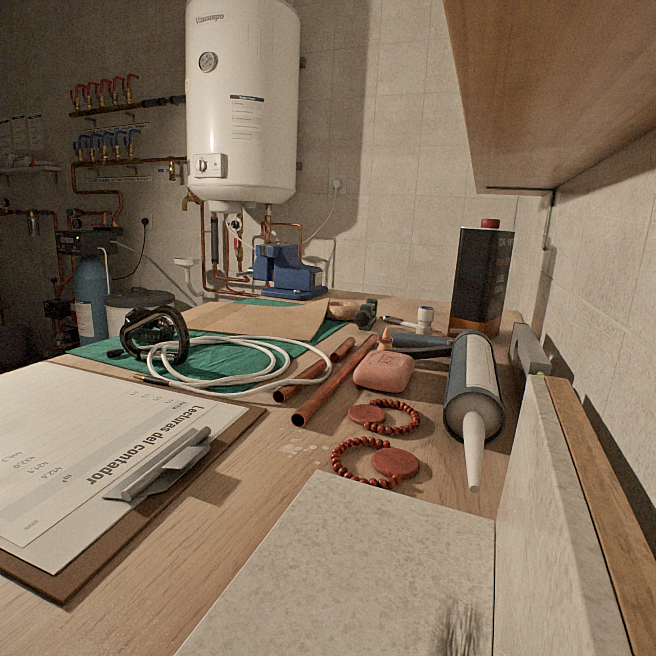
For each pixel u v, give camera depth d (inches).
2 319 111.26
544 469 4.88
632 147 12.10
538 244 30.85
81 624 6.54
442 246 62.61
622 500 3.98
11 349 100.60
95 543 8.22
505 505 7.63
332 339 24.87
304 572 7.17
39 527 8.44
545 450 5.03
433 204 61.62
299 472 11.43
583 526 3.61
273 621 6.18
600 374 12.62
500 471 11.84
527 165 17.96
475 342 18.62
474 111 10.41
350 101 62.66
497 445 13.32
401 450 12.46
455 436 13.45
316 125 65.72
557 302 20.96
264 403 15.70
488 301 24.51
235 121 52.42
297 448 12.67
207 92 51.96
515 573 5.39
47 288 104.10
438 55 56.20
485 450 12.99
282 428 13.82
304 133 66.84
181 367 18.84
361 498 9.31
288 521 8.45
